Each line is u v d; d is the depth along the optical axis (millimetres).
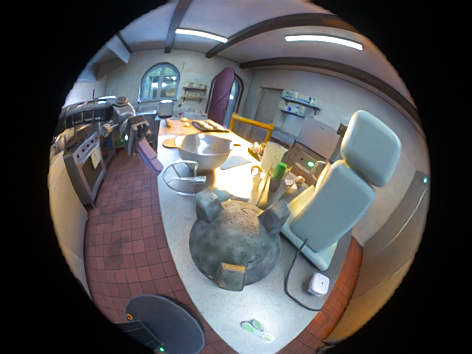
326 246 225
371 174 129
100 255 398
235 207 237
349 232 400
